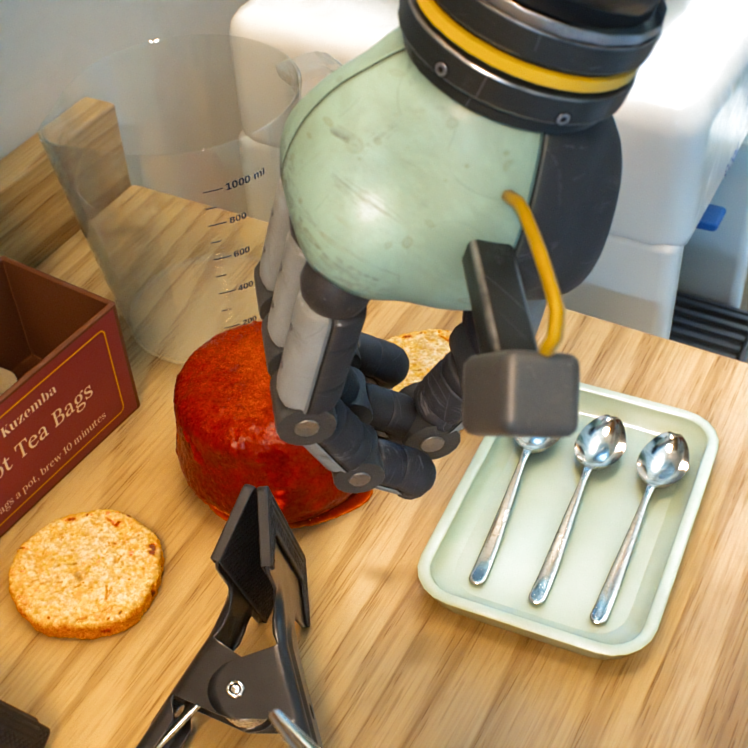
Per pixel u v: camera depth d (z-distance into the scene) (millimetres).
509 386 240
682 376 600
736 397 587
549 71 255
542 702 465
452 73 261
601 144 291
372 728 460
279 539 446
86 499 557
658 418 565
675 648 480
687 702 461
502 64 255
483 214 276
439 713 464
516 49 251
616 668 475
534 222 259
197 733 461
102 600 498
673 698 462
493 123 270
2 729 422
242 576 452
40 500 558
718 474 549
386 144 277
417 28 265
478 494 538
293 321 312
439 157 273
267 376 524
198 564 525
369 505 546
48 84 697
